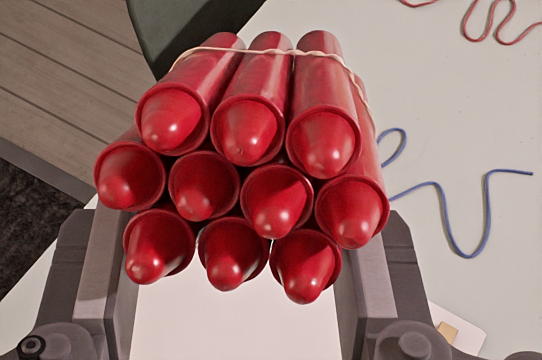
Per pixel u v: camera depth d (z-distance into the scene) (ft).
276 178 0.428
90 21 4.834
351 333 0.450
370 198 0.426
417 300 0.453
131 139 0.445
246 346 1.329
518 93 1.720
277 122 0.431
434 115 1.667
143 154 0.440
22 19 4.803
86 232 0.487
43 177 4.140
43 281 1.384
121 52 4.703
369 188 0.434
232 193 0.448
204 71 0.490
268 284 1.399
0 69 4.561
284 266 0.432
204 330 1.340
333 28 1.798
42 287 1.377
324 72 0.512
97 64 4.635
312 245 0.441
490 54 1.784
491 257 1.475
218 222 0.452
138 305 1.359
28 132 4.313
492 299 1.424
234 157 0.397
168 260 0.426
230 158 0.400
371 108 1.667
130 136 0.453
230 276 0.418
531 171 1.598
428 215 1.519
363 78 1.715
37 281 1.383
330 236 0.447
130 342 0.489
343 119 0.425
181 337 1.330
